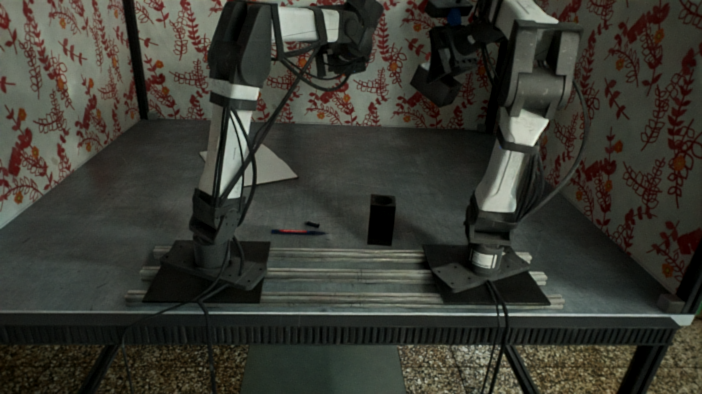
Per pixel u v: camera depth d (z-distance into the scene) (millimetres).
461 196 1263
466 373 1725
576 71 1254
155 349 1748
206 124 1728
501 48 1701
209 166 774
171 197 1160
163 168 1325
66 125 1229
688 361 1847
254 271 830
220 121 746
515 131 705
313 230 1048
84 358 1689
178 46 1656
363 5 922
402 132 1774
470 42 934
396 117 1820
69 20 1231
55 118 1177
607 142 1112
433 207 1191
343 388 1631
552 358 1820
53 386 1570
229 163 771
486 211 811
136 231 1001
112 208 1090
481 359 1794
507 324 754
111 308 772
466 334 794
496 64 1745
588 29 1203
